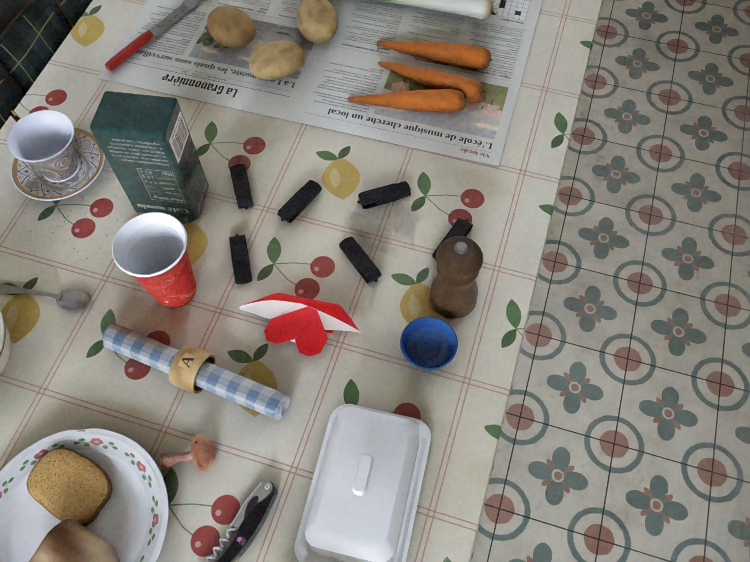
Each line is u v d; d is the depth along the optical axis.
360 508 0.691
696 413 1.564
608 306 1.690
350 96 1.020
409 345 0.823
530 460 1.522
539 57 1.051
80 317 0.862
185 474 0.771
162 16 1.103
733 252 1.754
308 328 0.844
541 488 1.494
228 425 0.796
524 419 1.564
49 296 0.867
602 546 1.438
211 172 0.962
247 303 0.849
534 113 1.001
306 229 0.916
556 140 0.978
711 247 1.762
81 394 0.816
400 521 0.694
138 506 0.748
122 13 1.110
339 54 1.059
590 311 1.685
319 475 0.757
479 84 0.993
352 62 1.051
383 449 0.718
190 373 0.779
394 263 0.891
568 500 1.482
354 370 0.824
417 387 0.813
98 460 0.770
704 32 2.108
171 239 0.831
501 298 0.865
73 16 1.208
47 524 0.742
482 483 0.762
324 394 0.811
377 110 1.007
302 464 0.774
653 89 2.007
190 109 1.015
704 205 1.821
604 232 1.787
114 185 0.954
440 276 0.793
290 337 0.837
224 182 0.954
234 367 0.829
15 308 0.870
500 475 1.508
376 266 0.875
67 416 0.804
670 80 2.022
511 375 0.819
